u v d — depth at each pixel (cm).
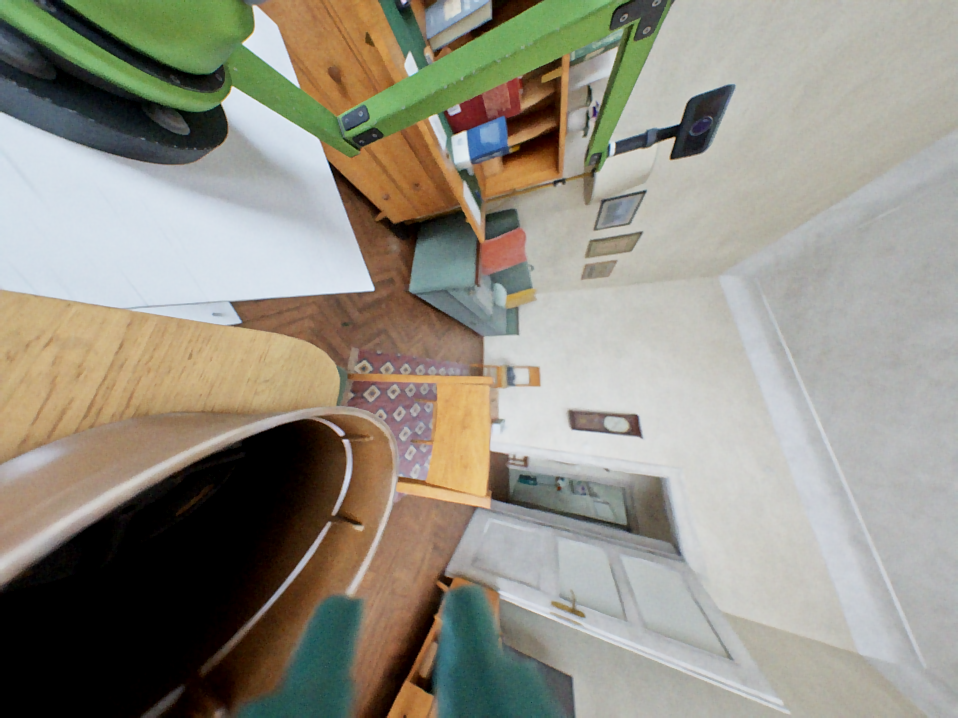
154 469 6.6
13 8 11.3
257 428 8.9
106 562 13.5
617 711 131.1
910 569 147.9
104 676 9.1
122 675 9.2
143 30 13.0
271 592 12.3
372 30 43.4
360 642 112.4
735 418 224.9
